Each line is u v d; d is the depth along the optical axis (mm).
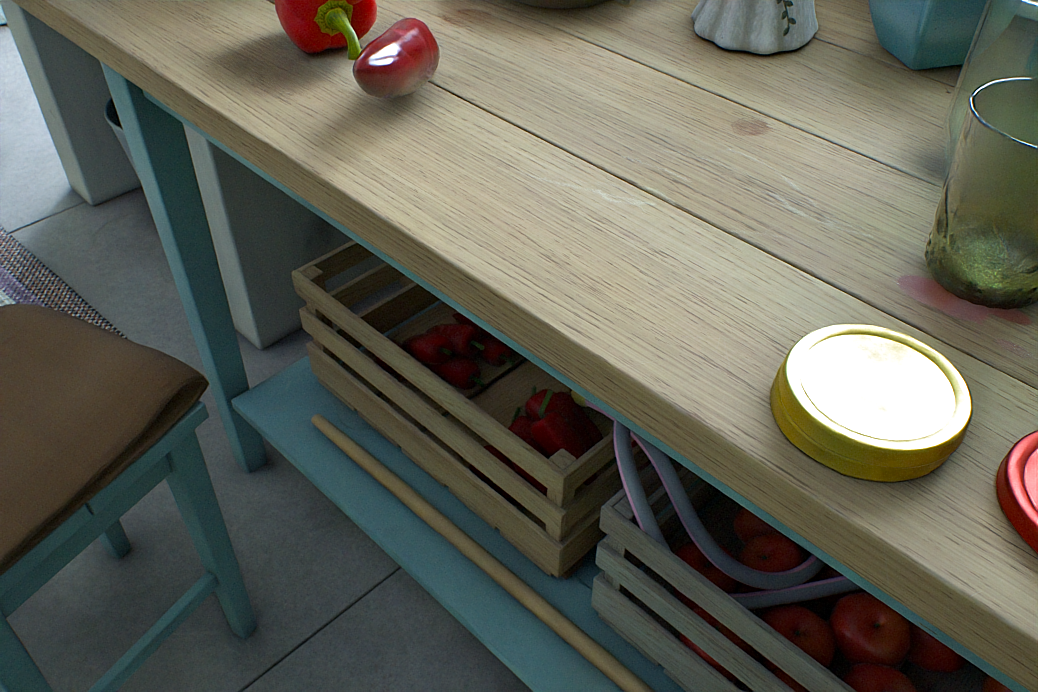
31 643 1197
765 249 536
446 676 1167
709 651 891
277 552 1303
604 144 622
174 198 1071
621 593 978
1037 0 717
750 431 430
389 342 1082
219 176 1371
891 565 388
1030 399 447
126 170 1947
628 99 670
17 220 1900
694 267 523
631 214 561
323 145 619
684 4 798
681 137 630
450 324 1309
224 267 1532
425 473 1193
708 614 953
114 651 1190
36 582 855
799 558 994
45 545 819
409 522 1135
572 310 494
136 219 1905
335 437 1215
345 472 1193
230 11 781
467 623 1036
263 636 1207
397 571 1281
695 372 459
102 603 1241
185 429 927
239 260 1477
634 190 581
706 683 926
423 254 543
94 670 1170
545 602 1031
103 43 749
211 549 1063
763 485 423
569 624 1010
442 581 1073
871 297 504
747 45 719
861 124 645
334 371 1239
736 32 717
